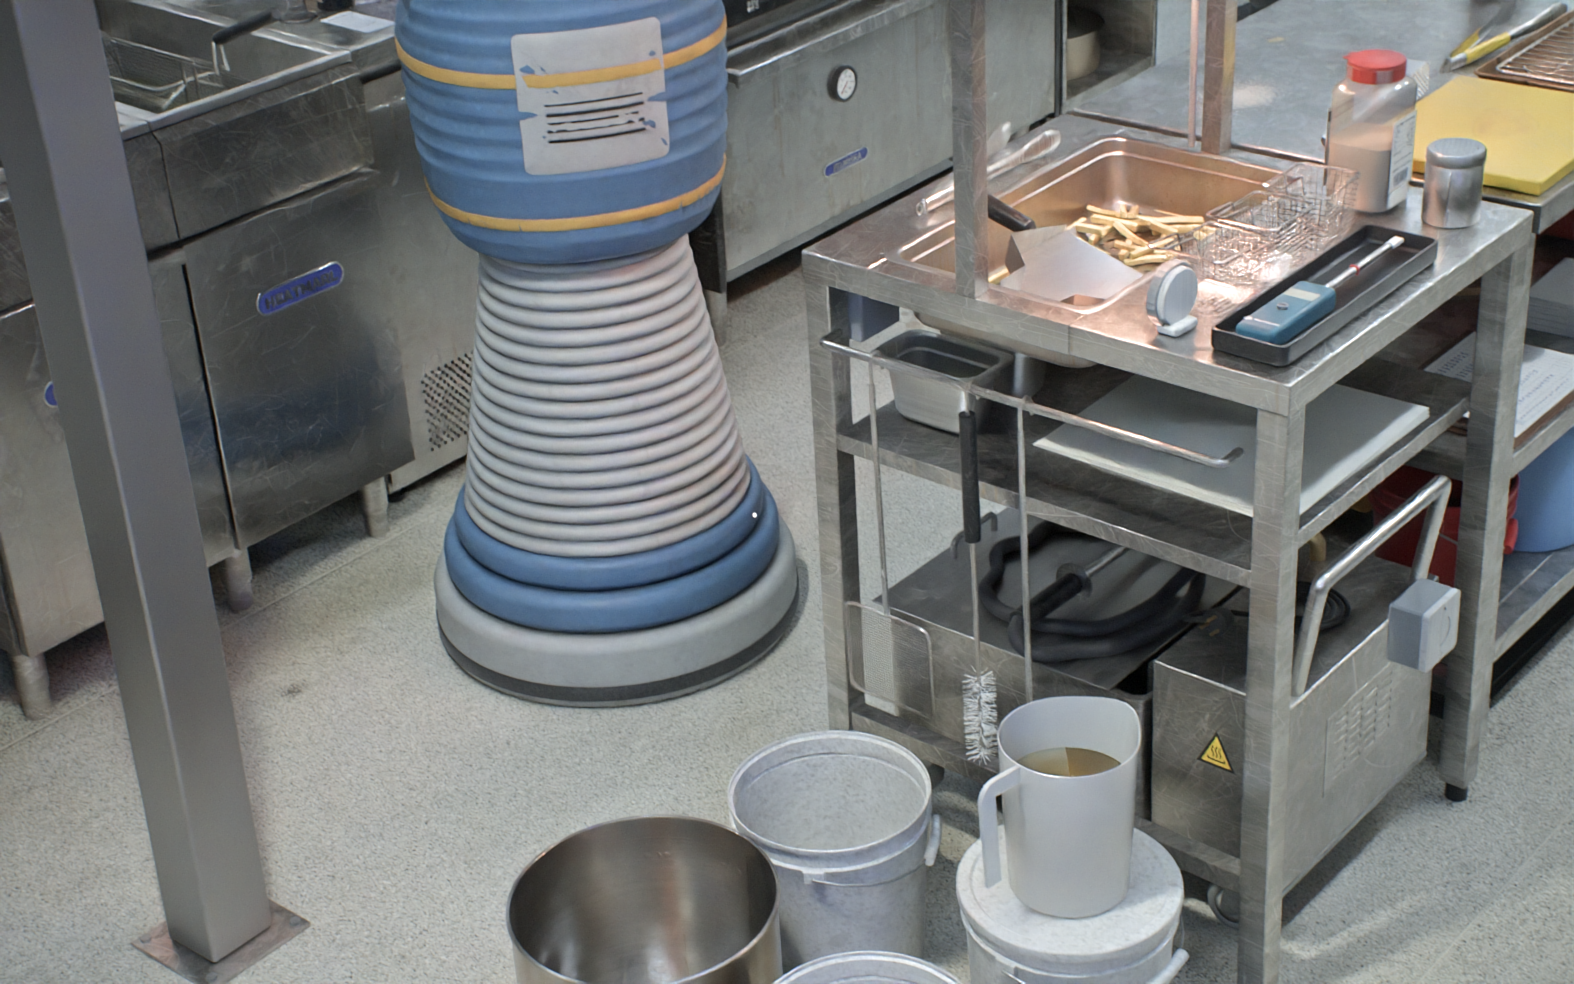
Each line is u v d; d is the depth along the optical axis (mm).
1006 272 3208
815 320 3160
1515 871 3376
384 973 3299
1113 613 3371
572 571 3763
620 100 3446
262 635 4084
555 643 3786
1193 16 3264
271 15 3817
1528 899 3323
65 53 2764
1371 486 3062
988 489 3082
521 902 2985
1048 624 3323
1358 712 3206
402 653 4010
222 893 3298
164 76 4203
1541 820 3473
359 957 3331
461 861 3505
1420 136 3306
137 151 3663
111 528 3034
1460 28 3747
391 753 3756
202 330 3842
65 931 3422
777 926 2923
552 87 3413
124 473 2980
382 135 4114
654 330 3695
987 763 3306
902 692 3488
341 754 3761
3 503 3648
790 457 4552
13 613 3737
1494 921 3285
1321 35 3758
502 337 3723
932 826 3194
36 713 3887
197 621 3132
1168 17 6736
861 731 3435
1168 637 3310
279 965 3327
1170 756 3195
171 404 3006
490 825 3578
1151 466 3086
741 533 3873
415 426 4395
